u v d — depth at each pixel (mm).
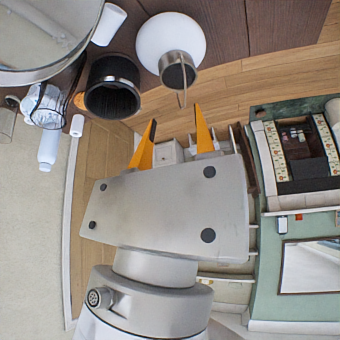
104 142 1477
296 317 738
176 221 65
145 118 1653
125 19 193
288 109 1024
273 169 1239
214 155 83
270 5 100
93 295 53
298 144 1238
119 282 59
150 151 147
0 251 657
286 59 568
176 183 74
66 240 1014
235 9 133
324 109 790
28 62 110
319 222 842
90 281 73
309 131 977
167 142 2140
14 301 643
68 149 1122
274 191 1193
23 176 828
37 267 819
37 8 60
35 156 901
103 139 1469
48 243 914
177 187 73
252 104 1147
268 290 1039
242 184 52
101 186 113
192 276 69
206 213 58
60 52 106
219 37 200
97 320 54
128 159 1771
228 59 246
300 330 636
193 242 56
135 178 95
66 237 1017
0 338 491
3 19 60
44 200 933
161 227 69
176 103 1358
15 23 67
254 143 1419
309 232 900
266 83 848
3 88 330
